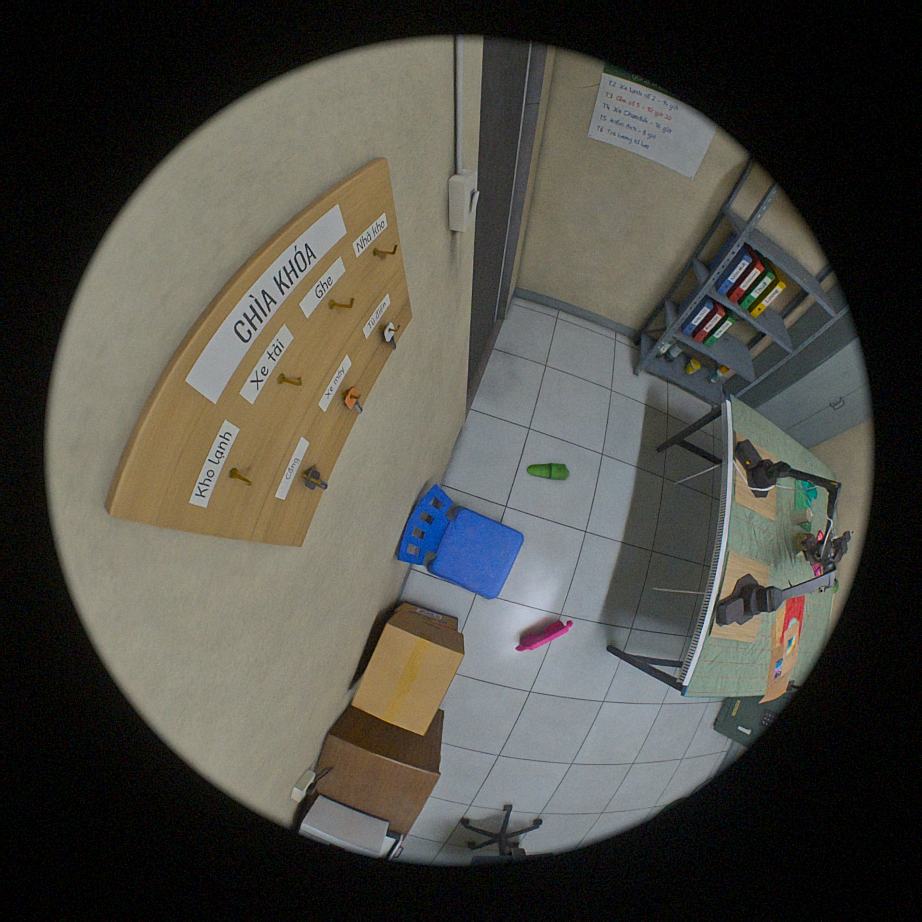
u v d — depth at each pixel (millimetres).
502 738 1217
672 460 1772
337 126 150
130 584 118
